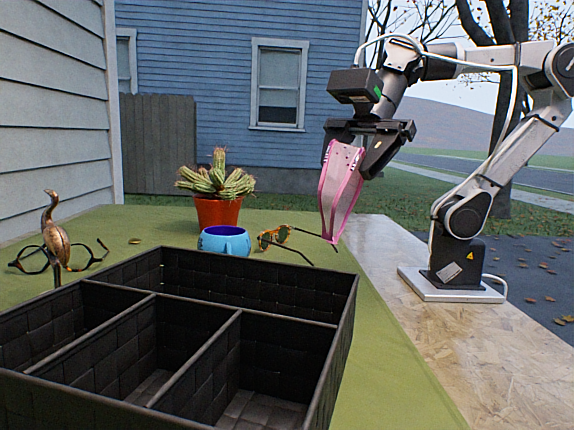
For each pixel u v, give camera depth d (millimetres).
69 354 291
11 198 972
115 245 840
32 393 253
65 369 289
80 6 1278
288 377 367
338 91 528
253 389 382
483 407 381
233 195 880
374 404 376
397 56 582
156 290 558
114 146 1564
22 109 1001
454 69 598
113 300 410
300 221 1176
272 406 364
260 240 829
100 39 1441
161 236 930
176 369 404
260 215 1233
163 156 6525
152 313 390
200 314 381
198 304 378
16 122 975
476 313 595
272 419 346
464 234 633
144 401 361
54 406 249
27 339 363
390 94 571
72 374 297
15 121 971
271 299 522
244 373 380
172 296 386
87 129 1367
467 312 597
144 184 6612
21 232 1018
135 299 401
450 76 610
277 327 359
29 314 363
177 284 562
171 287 566
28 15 1014
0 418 268
